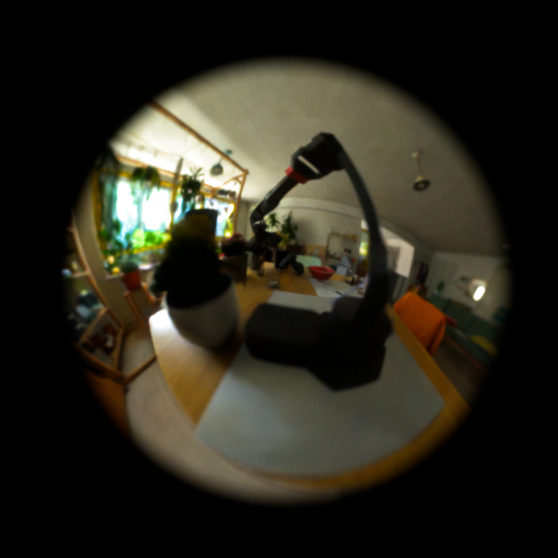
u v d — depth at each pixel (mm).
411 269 1651
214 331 93
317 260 1132
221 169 481
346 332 101
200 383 50
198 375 60
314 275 512
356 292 436
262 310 167
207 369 79
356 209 1830
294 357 124
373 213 72
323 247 2585
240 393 58
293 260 564
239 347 149
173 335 95
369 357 83
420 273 1405
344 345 100
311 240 2690
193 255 79
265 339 114
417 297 279
